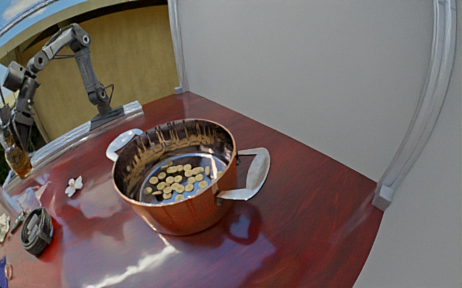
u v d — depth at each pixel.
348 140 0.338
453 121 0.081
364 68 0.244
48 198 0.255
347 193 0.296
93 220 0.243
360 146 0.317
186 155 0.428
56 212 0.228
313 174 0.354
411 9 0.108
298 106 0.418
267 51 0.413
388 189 0.243
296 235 0.239
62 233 0.188
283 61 0.390
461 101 0.062
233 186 0.277
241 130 0.530
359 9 0.190
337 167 0.364
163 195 0.314
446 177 0.074
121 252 0.201
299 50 0.341
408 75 0.175
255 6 0.361
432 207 0.081
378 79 0.230
